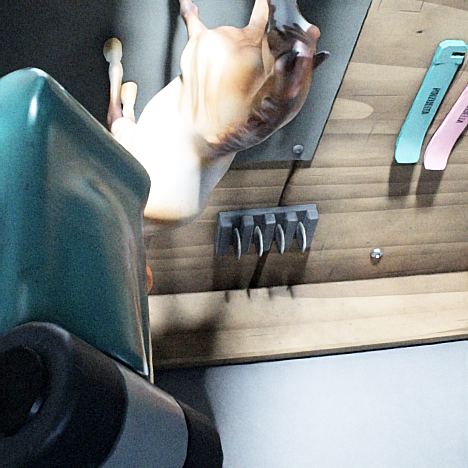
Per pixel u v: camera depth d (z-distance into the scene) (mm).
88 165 98
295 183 615
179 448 77
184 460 78
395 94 543
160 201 382
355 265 745
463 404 732
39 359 69
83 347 70
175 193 380
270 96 296
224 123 336
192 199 387
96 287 84
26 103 94
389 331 740
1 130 93
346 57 500
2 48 444
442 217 697
